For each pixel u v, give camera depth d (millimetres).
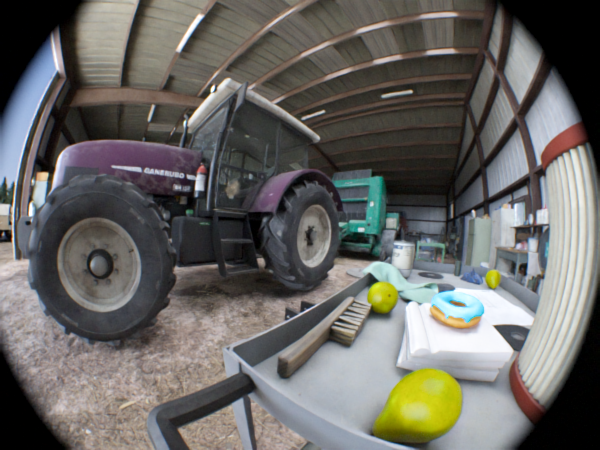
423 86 4341
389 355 194
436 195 13064
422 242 2312
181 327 1327
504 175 2576
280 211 2090
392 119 7261
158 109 5126
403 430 60
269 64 4107
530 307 160
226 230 1921
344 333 231
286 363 160
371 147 10084
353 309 300
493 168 3224
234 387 112
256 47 3242
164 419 59
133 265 982
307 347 189
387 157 10729
